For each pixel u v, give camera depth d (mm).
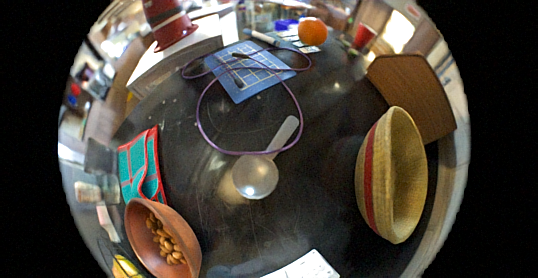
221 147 153
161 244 78
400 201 104
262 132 161
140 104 179
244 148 154
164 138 155
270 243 116
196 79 194
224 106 173
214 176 141
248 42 235
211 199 132
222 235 117
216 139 157
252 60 207
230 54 216
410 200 82
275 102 177
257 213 129
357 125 171
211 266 96
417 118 114
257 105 175
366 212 92
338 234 116
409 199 86
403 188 113
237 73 193
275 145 143
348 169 147
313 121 169
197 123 164
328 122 170
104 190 94
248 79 188
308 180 143
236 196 135
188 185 135
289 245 114
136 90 215
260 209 131
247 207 131
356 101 189
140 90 223
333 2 1468
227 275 92
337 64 226
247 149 154
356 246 104
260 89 181
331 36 300
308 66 208
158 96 184
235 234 118
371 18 982
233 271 96
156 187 117
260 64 203
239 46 228
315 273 65
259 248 113
